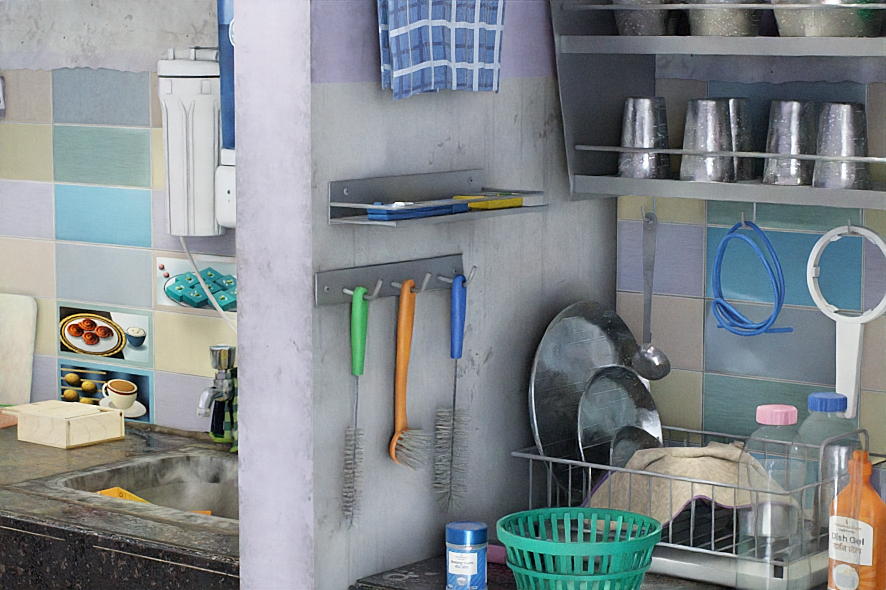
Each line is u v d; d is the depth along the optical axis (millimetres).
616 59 2946
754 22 2787
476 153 2825
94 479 3329
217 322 3581
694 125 2790
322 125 2588
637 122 2861
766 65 2919
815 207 2891
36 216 3825
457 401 2834
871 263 2849
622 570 2669
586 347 2978
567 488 2905
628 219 3076
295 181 2594
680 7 2727
